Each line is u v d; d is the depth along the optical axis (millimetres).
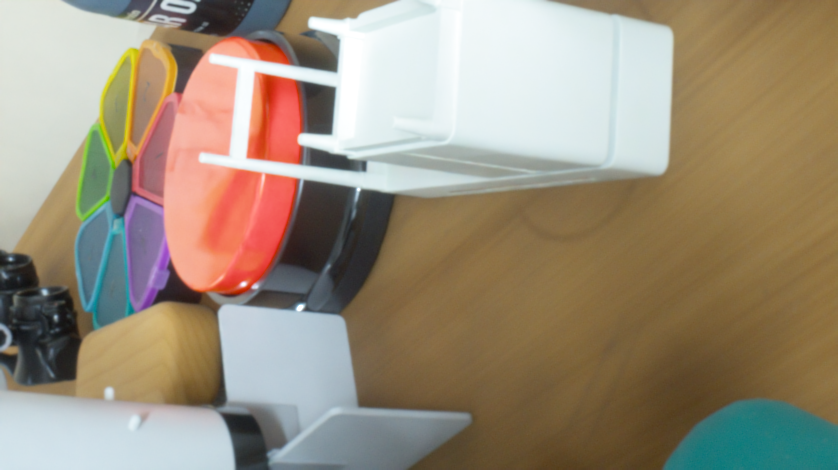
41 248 705
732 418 132
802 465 122
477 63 267
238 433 339
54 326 568
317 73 360
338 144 296
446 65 265
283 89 389
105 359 482
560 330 305
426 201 370
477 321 336
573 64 276
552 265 312
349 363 390
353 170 382
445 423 327
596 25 280
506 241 332
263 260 385
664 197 281
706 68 276
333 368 386
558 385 301
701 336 262
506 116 267
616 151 277
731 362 252
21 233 840
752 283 251
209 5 466
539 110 271
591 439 286
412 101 279
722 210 264
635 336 280
